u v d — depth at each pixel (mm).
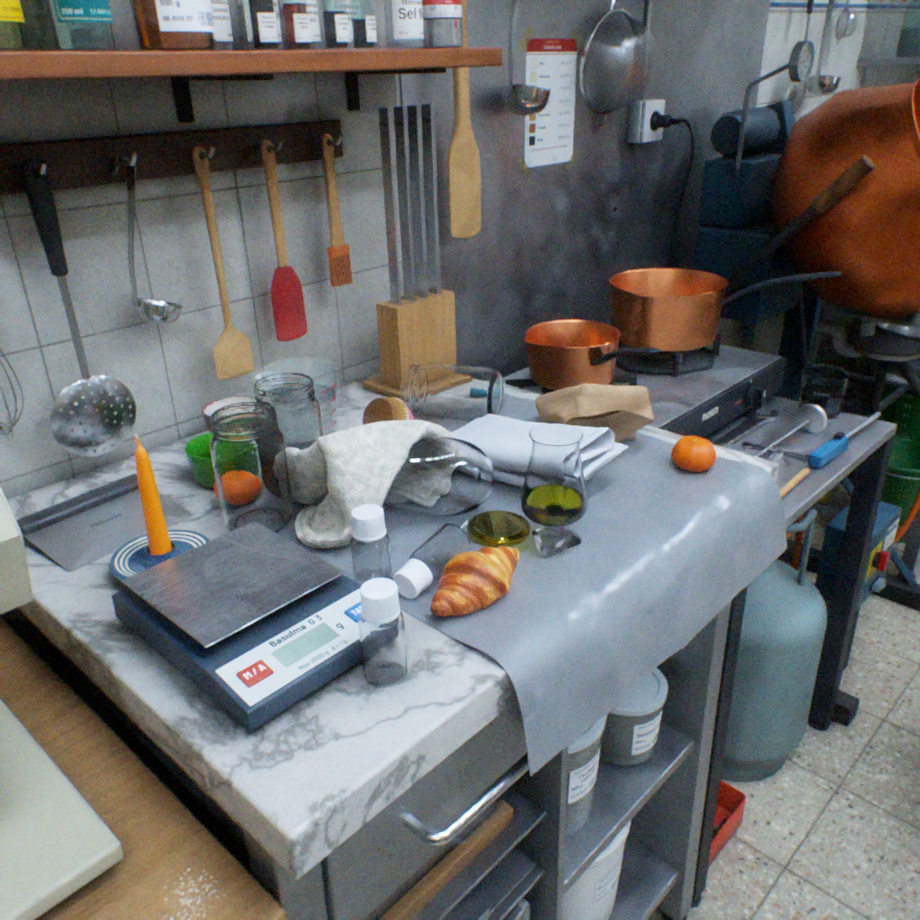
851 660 2036
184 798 808
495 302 1590
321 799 587
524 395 1282
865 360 3371
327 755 624
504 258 1573
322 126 1179
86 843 622
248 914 599
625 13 1575
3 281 953
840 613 1698
